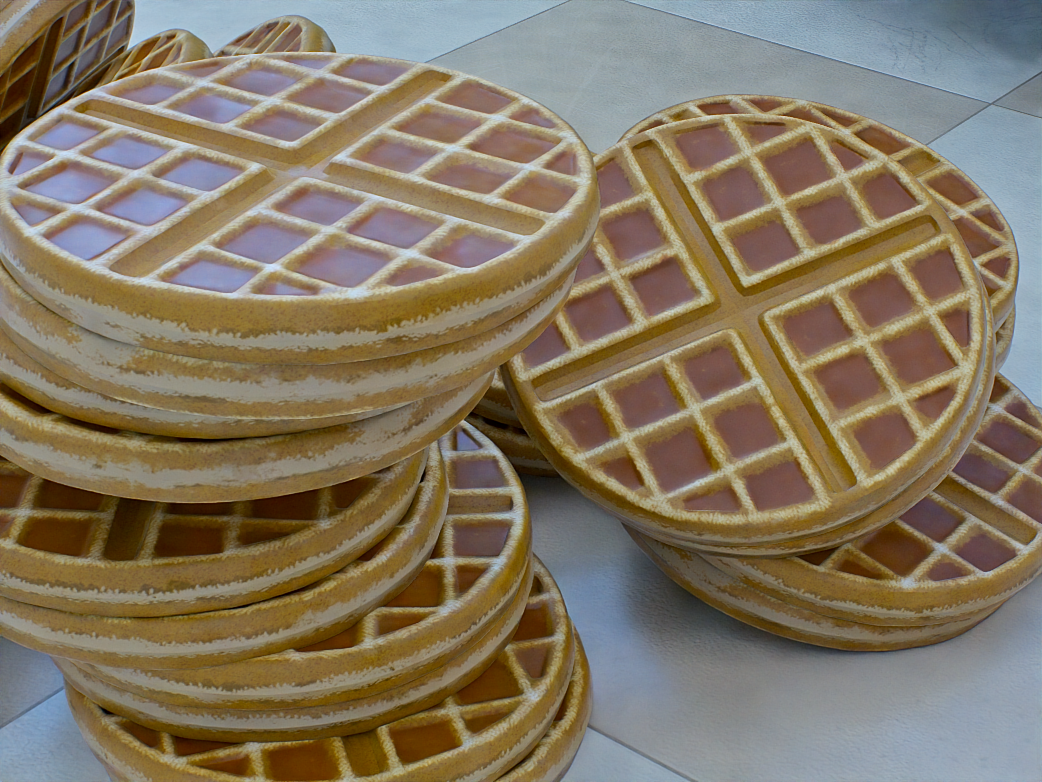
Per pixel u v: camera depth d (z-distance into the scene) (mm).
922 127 1165
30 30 889
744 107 881
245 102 626
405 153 598
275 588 617
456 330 532
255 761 636
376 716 646
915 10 1331
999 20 1316
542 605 709
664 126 766
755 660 742
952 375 704
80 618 611
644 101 1195
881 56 1260
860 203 742
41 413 573
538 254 546
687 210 751
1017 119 1176
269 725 637
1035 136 1155
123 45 1015
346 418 566
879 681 732
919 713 717
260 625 616
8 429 572
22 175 574
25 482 640
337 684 625
